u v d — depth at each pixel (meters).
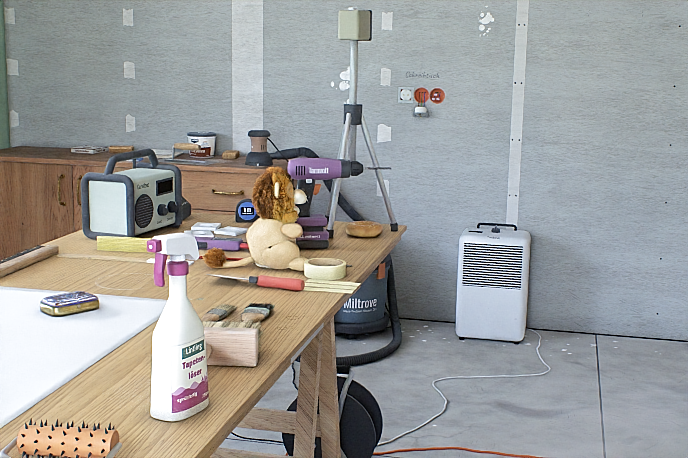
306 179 2.494
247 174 4.216
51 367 1.591
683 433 3.317
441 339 4.310
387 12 4.365
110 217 2.560
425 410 3.481
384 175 4.503
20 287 2.091
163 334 1.363
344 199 4.387
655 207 4.258
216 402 1.455
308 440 2.407
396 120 4.444
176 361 1.364
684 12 4.089
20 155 4.499
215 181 4.255
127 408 1.426
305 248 2.511
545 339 4.337
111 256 2.376
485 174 4.398
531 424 3.371
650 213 4.268
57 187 4.431
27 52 4.793
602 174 4.283
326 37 4.447
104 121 4.768
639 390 3.721
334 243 2.598
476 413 3.462
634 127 4.218
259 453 2.437
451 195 4.450
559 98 4.266
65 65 4.760
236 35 4.540
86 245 2.518
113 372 1.576
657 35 4.129
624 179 4.266
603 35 4.178
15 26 4.782
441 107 4.388
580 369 3.948
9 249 4.545
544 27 4.226
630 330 4.379
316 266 2.202
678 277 4.290
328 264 2.282
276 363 1.634
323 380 2.596
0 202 4.511
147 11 4.616
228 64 4.574
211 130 4.653
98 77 4.733
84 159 4.397
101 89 4.741
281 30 4.488
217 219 2.908
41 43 4.768
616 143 4.246
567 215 4.350
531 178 4.356
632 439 3.259
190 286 2.125
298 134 4.560
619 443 3.224
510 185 4.382
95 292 2.062
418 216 4.502
